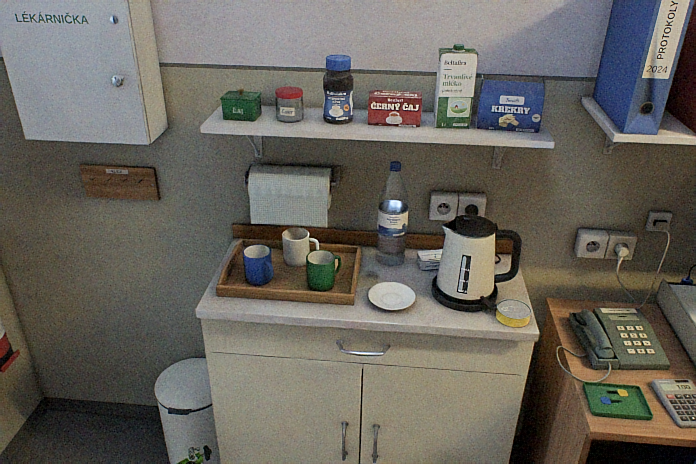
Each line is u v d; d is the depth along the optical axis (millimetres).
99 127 1623
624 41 1373
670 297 1730
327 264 1597
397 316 1564
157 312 2116
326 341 1626
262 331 1631
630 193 1722
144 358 2231
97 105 1592
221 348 1676
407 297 1620
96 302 2122
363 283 1696
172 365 2100
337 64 1488
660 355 1578
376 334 1597
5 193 1935
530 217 1791
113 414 2383
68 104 1599
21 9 1487
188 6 1589
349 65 1507
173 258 1995
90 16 1478
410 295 1623
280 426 1806
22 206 1953
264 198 1697
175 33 1627
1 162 1880
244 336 1646
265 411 1781
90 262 2037
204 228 1925
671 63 1260
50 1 1470
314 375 1691
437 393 1678
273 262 1773
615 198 1734
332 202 1833
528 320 1534
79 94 1582
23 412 2260
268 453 1871
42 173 1885
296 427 1801
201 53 1647
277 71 1651
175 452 2071
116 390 2330
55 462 2184
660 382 1501
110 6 1461
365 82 1641
